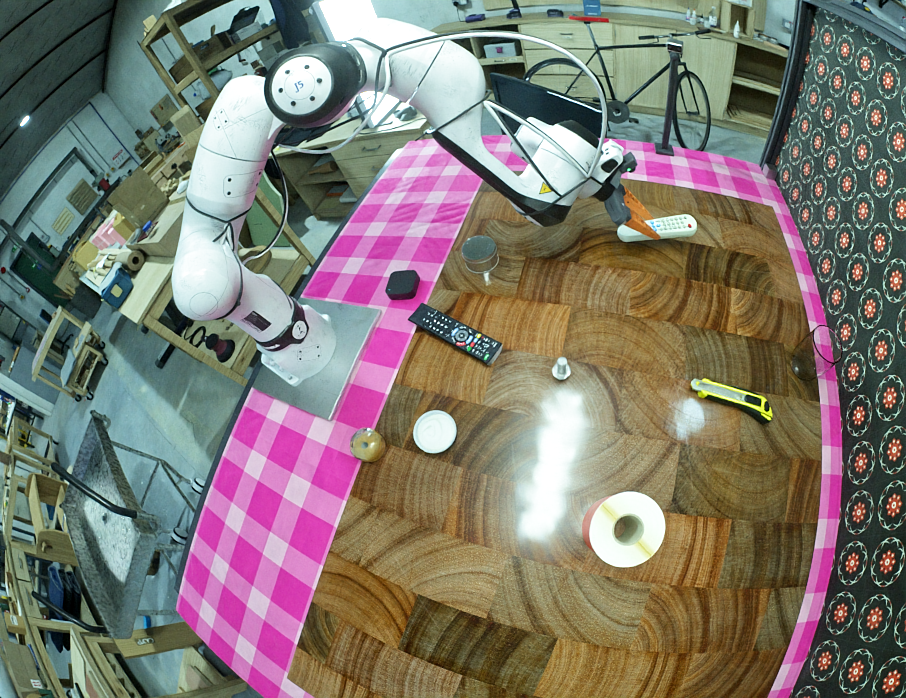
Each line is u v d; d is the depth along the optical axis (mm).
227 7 2345
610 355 580
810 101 415
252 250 2036
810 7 235
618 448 498
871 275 318
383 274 818
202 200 359
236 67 3299
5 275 2575
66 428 2367
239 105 304
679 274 626
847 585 195
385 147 1668
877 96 182
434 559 473
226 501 599
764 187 690
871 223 303
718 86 1797
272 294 555
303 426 654
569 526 456
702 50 1606
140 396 2113
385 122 1597
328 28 1065
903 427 202
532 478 509
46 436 2132
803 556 295
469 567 456
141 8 1974
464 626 405
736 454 431
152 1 1927
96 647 408
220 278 396
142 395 2110
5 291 2632
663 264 647
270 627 437
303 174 2248
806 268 543
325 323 731
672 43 541
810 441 387
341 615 441
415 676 366
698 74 1803
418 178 1010
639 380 544
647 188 772
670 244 668
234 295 433
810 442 386
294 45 2094
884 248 274
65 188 3609
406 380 653
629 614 358
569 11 2046
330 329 736
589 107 1333
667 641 313
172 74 1608
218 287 395
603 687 298
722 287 585
